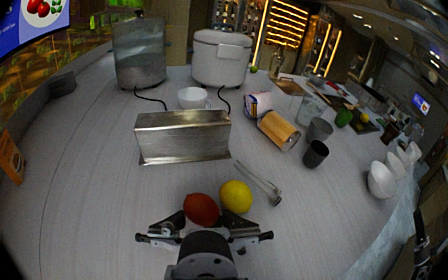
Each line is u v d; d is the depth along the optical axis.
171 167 0.340
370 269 0.602
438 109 1.273
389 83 3.187
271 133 0.428
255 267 0.199
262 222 0.271
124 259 0.166
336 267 0.182
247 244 0.157
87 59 0.797
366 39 3.653
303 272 0.186
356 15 2.042
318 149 0.396
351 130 0.614
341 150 0.480
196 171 0.344
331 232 0.250
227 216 0.225
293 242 0.238
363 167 0.424
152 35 2.086
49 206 0.162
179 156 0.352
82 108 0.445
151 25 2.365
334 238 0.238
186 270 0.091
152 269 0.169
